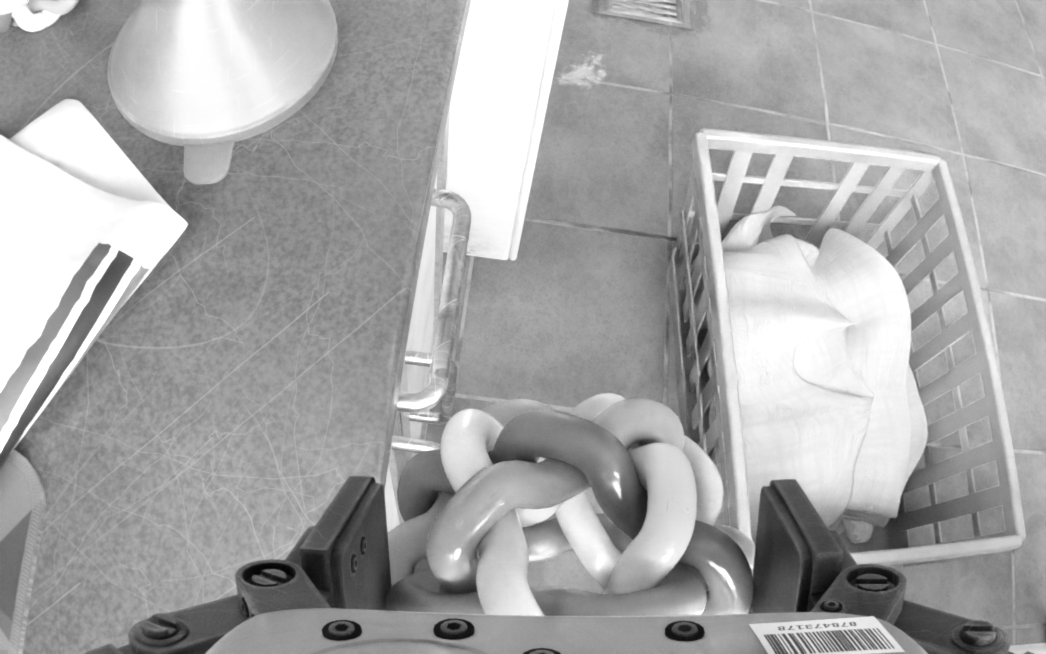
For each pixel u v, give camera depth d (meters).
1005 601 1.170
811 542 0.144
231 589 0.285
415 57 0.399
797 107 1.543
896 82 1.616
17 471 0.286
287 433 0.314
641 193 1.411
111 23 0.391
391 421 0.333
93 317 0.298
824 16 1.671
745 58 1.580
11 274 0.304
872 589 0.131
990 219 1.495
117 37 0.377
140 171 0.355
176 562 0.286
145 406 0.310
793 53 1.606
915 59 1.658
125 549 0.285
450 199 0.479
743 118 1.512
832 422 1.034
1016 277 1.445
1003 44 1.738
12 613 0.262
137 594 0.278
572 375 1.257
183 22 0.334
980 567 1.192
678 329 1.255
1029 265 1.462
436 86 0.393
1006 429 0.968
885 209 1.466
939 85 1.634
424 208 0.366
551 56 0.891
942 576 1.180
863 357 1.075
